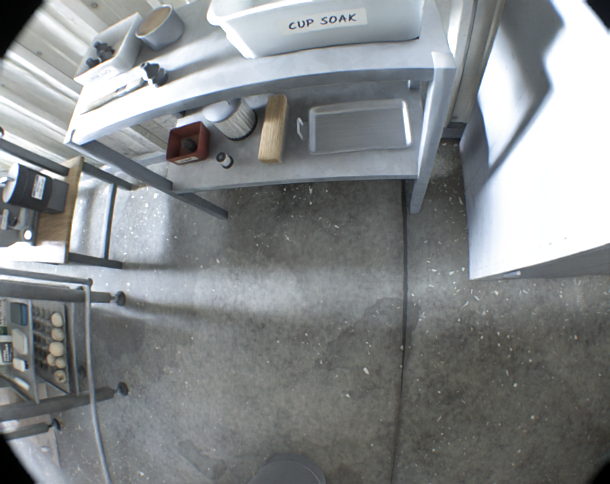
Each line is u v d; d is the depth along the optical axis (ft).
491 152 1.880
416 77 1.000
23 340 2.006
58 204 2.628
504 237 1.739
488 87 1.720
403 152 1.983
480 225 2.290
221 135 2.324
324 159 2.098
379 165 2.007
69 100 2.103
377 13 0.826
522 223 1.441
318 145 2.118
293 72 1.048
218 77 1.128
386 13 0.822
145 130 2.922
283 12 0.830
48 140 2.750
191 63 1.185
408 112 1.946
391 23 0.871
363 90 2.113
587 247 0.811
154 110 1.206
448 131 2.777
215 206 3.044
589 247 0.798
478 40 1.600
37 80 1.671
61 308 2.636
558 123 0.932
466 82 2.088
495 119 1.703
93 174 3.052
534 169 1.237
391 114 2.034
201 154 2.217
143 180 2.074
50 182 2.478
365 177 2.047
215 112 1.986
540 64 0.957
